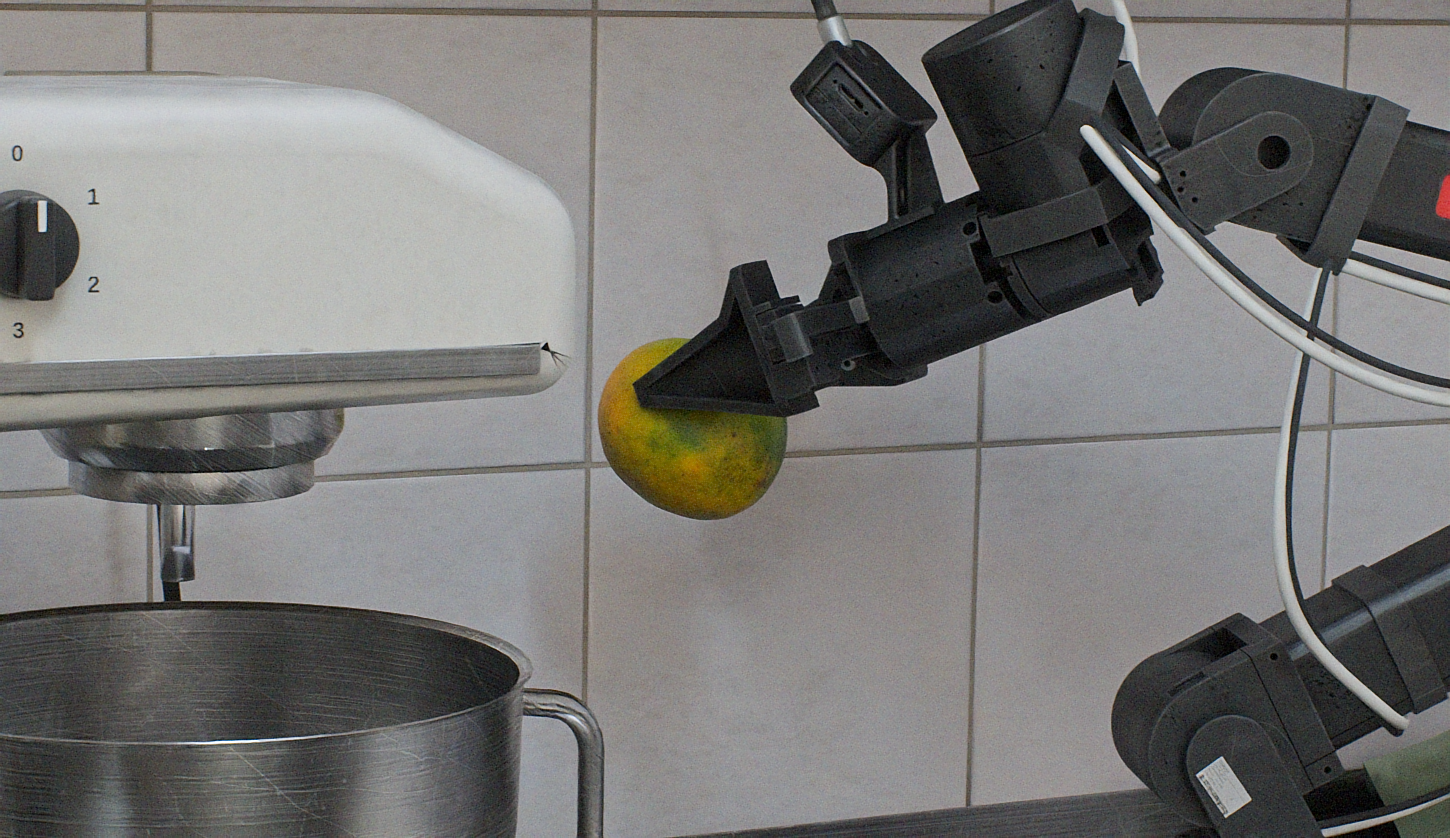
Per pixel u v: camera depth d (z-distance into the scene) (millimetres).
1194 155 1298
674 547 1550
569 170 1505
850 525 1589
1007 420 1619
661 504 1388
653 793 1562
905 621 1608
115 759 1033
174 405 1062
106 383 1046
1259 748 1328
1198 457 1669
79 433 1091
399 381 1092
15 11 1390
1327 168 1312
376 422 1480
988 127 1302
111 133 1040
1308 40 1666
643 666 1551
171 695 1249
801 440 1572
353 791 1055
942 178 1587
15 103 1033
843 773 1604
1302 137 1302
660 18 1515
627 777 1555
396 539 1491
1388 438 1717
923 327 1338
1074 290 1319
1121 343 1641
